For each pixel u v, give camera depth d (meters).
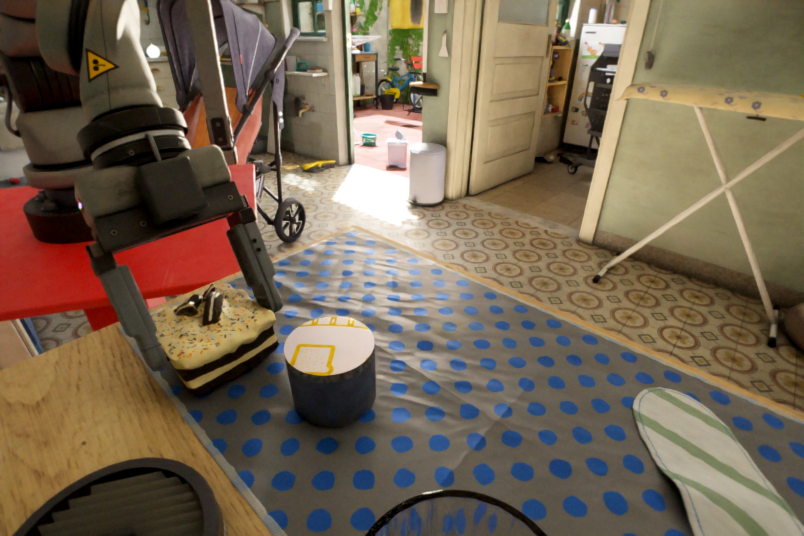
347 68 3.255
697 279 2.005
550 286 1.939
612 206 2.176
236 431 0.270
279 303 0.324
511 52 2.690
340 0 3.030
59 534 0.191
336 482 0.241
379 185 3.168
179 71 1.952
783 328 1.658
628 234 2.171
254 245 0.312
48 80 0.502
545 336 0.360
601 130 3.366
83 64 0.243
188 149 0.283
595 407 0.291
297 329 0.287
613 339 0.357
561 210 2.776
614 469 0.247
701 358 1.501
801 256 1.686
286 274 0.448
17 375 0.309
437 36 2.503
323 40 3.118
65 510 0.200
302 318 0.380
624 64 1.873
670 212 1.989
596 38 3.589
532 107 3.141
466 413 0.286
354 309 0.394
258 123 1.988
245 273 0.330
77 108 0.550
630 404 0.292
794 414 0.282
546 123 3.887
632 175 2.049
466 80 2.531
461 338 0.358
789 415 0.281
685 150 1.848
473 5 2.332
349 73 3.296
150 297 0.467
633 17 1.777
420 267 0.464
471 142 3.044
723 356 1.509
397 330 0.367
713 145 1.577
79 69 0.256
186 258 0.530
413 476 0.245
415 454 0.258
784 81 1.525
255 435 0.268
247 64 1.830
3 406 0.282
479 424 0.278
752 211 1.753
